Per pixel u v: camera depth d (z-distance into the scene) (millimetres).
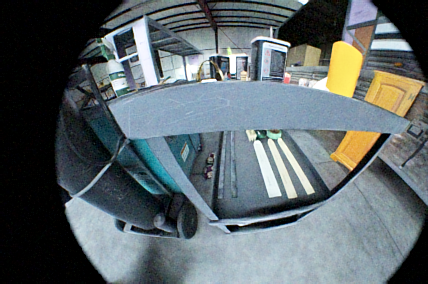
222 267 451
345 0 898
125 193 301
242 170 497
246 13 5175
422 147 386
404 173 554
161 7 2839
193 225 582
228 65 295
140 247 433
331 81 185
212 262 468
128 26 595
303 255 492
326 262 427
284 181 446
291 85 61
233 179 452
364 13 491
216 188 415
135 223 350
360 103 71
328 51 3074
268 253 525
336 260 420
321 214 708
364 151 839
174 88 53
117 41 739
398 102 438
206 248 533
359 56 120
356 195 796
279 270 436
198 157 1236
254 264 473
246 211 345
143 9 2381
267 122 78
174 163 112
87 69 115
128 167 403
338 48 138
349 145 1006
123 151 371
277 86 61
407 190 680
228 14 5265
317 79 1835
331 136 1771
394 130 107
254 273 430
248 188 421
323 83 273
